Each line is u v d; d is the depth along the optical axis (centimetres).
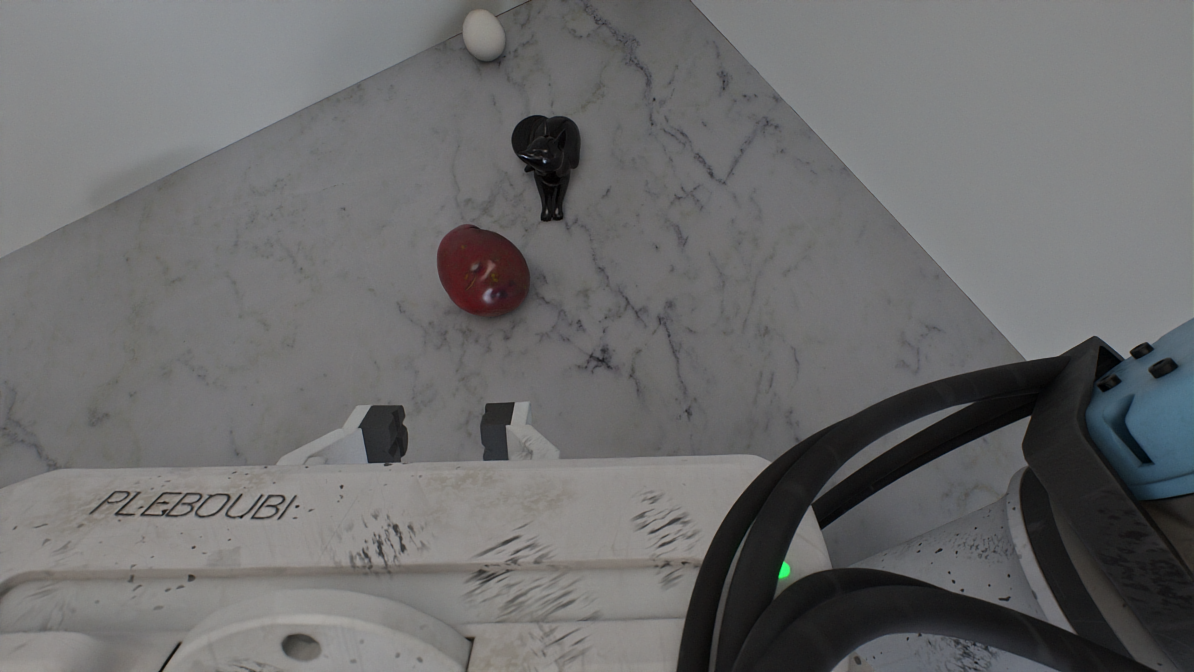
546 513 14.4
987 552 17.7
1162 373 13.8
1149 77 37.0
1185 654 13.2
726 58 69.1
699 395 55.8
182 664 10.4
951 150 52.1
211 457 53.5
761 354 57.2
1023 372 17.7
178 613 12.2
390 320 58.0
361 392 55.6
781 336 57.8
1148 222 41.5
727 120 66.2
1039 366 18.0
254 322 57.8
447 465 16.2
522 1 71.3
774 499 12.5
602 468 16.0
